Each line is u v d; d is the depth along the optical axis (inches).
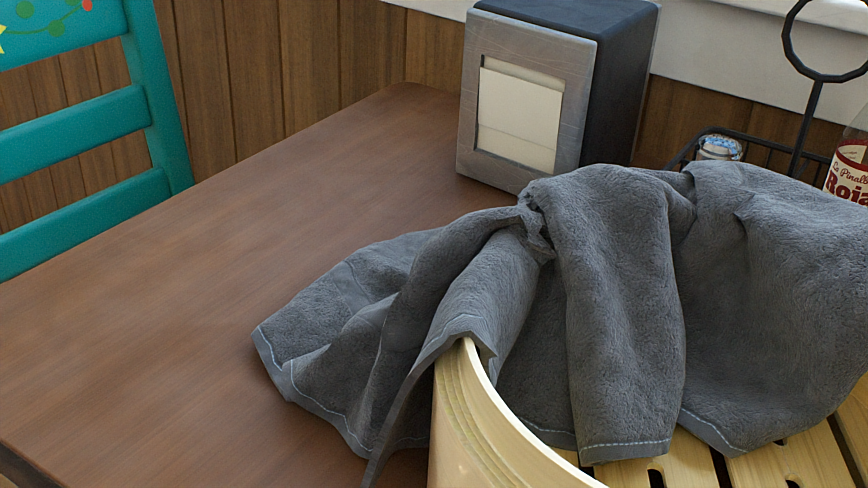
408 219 26.87
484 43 26.33
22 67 56.31
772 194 18.20
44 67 54.84
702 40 30.04
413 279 17.25
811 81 28.60
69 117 36.50
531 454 12.71
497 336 15.87
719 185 17.75
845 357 15.71
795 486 18.57
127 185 39.56
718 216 17.52
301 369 19.13
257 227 26.06
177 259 24.46
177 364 20.82
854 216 17.09
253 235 25.69
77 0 35.65
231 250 24.97
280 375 20.39
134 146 53.07
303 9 40.35
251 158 29.68
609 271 16.84
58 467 18.00
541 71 25.55
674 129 32.51
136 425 19.10
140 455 18.38
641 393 15.95
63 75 54.03
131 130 39.11
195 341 21.55
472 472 13.51
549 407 16.66
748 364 17.64
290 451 18.69
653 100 32.48
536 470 12.74
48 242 36.94
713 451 19.30
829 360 15.85
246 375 20.61
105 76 51.56
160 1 45.79
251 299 23.09
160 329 21.87
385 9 37.66
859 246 16.09
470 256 17.12
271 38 42.36
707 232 17.51
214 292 23.27
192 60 46.43
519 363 17.46
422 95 34.84
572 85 25.13
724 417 16.33
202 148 49.32
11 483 31.98
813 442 16.98
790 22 22.58
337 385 19.00
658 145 33.18
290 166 29.35
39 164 35.87
